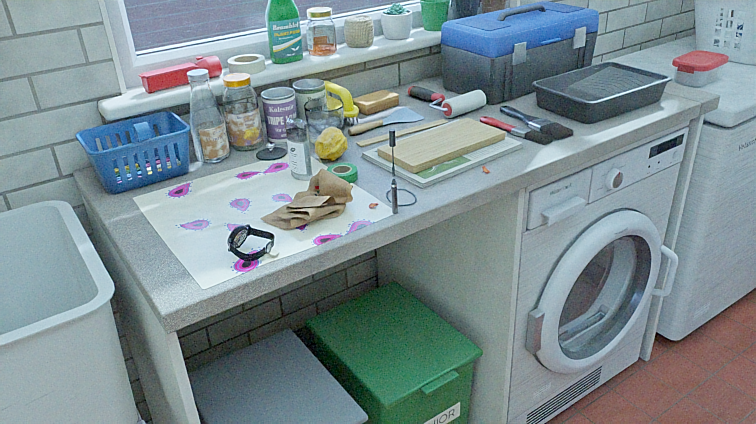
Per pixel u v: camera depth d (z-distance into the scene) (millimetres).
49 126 1283
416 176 1219
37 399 981
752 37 1926
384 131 1461
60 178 1335
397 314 1652
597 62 2236
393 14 1615
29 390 966
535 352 1560
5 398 949
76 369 998
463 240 1527
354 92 1685
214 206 1170
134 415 1128
